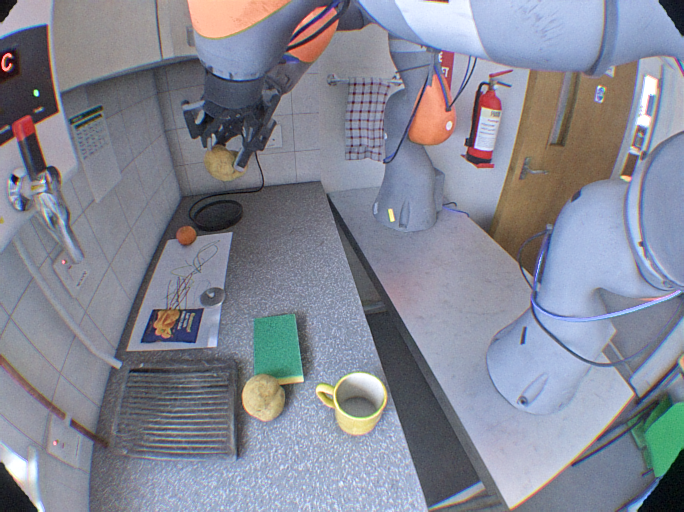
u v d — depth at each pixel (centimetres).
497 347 55.0
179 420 42.0
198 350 56.9
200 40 22.0
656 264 15.8
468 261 83.8
